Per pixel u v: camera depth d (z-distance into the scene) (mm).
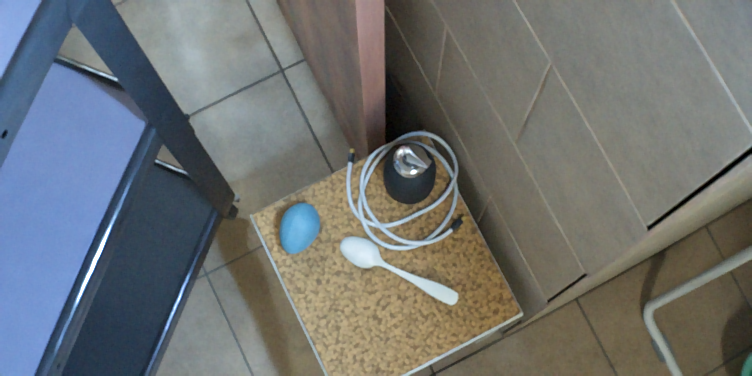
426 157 1219
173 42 1921
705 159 593
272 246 1343
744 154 540
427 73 1317
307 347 1746
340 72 1445
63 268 1116
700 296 1754
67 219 1133
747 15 464
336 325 1310
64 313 1093
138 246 1607
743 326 1735
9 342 1092
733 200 1144
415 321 1310
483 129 1153
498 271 1326
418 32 1248
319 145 1855
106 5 879
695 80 556
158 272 1594
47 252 1122
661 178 680
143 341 1562
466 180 1405
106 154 1155
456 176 1358
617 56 656
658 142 656
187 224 1616
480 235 1342
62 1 798
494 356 1734
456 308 1313
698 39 531
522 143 1010
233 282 1782
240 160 1848
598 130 765
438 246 1338
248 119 1871
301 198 1361
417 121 1575
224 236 1807
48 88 1182
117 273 1595
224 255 1797
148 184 1637
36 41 780
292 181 1834
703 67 538
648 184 711
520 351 1735
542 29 782
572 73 762
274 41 1916
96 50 896
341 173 1370
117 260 1601
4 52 780
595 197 853
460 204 1354
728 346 1726
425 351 1298
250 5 1942
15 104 783
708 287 1758
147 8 1944
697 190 630
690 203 647
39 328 1096
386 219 1350
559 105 832
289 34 1919
